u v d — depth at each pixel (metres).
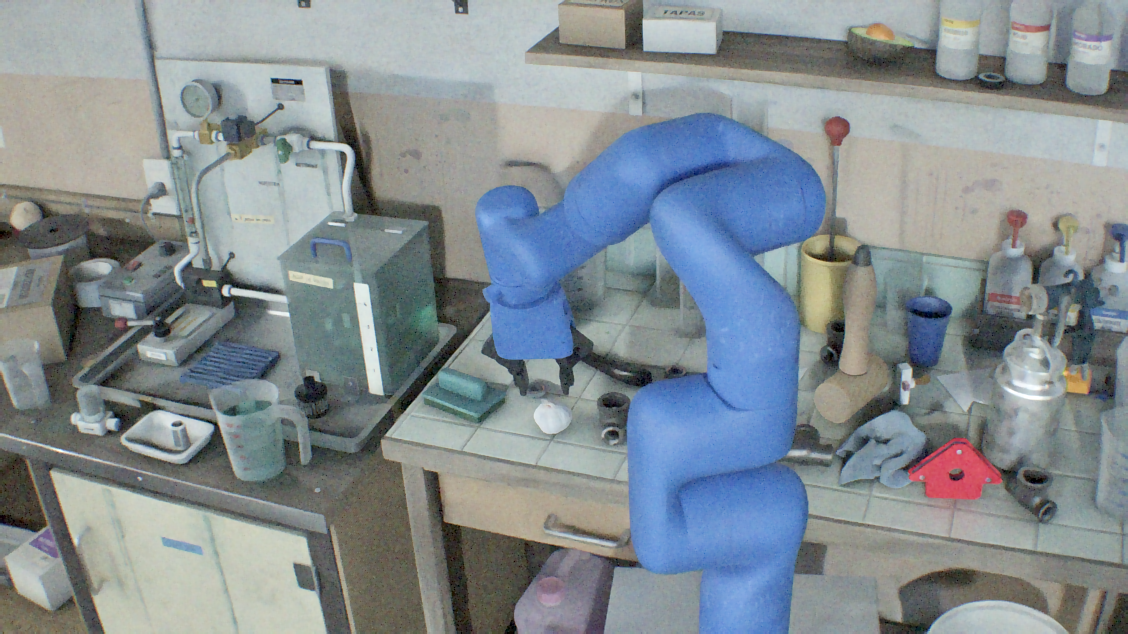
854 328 1.642
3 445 1.869
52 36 2.321
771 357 1.095
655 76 1.931
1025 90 1.592
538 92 2.016
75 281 2.210
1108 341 1.761
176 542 1.862
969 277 1.891
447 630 1.907
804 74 1.664
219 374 1.960
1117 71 1.658
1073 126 1.730
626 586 1.522
